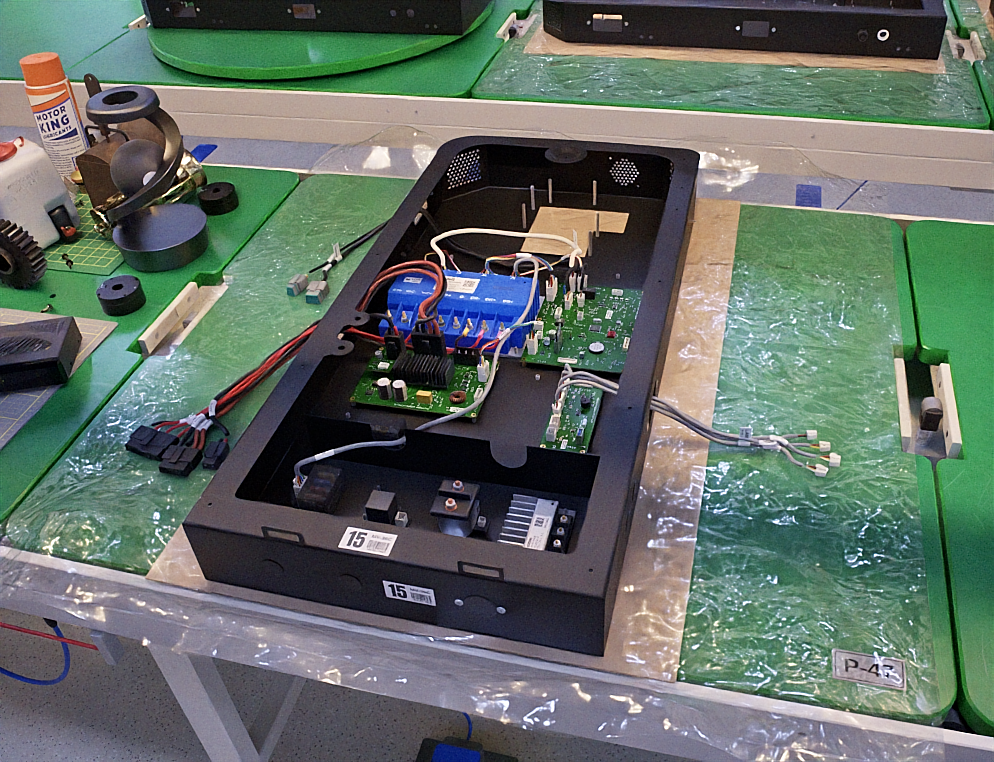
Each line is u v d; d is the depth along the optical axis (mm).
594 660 916
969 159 1818
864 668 891
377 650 985
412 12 2366
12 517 1116
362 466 1145
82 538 1084
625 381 1090
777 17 2076
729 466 1116
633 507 1043
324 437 1135
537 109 1993
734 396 1213
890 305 1348
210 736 1334
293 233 1609
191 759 1707
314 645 1014
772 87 1978
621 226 1557
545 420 1191
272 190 1739
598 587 863
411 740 1716
